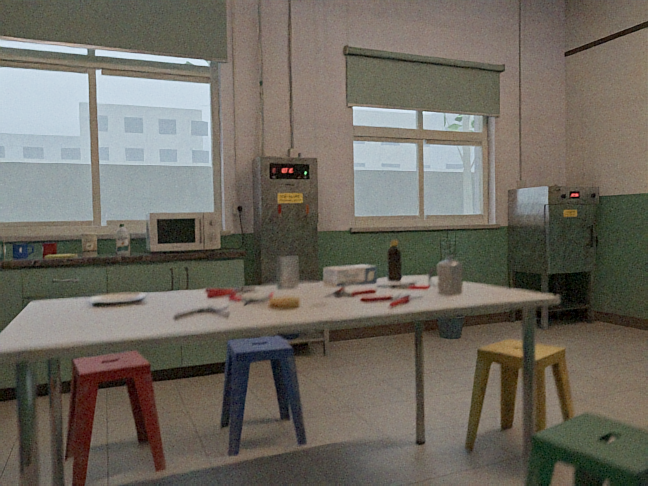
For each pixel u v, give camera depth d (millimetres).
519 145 5108
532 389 1731
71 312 1573
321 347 4213
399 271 2217
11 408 2932
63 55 3667
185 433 2533
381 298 1663
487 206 5118
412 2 4617
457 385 3183
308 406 2871
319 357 3904
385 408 2818
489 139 5072
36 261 3028
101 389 3241
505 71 5031
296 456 2261
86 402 2035
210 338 1269
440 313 1522
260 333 1316
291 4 4192
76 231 3733
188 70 3995
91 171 3772
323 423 2625
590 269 4826
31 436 1173
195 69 4015
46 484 2058
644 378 3248
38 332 1284
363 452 2287
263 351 2347
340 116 4383
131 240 3779
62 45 3555
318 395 3050
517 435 2434
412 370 3519
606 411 2712
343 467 2152
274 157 3920
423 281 2188
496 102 4977
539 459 1363
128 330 1287
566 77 5311
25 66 3595
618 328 4707
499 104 4992
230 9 4007
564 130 5339
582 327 4779
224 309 1573
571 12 5229
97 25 3640
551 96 5260
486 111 4936
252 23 4076
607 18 4863
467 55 4857
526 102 5140
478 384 2285
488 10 4934
